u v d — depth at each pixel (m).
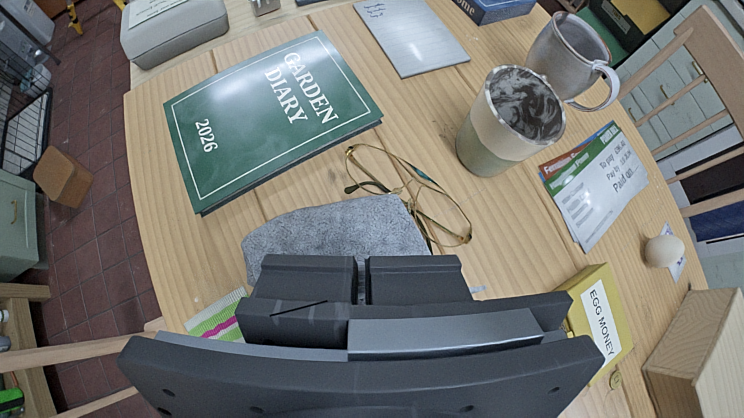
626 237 0.285
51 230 0.872
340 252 0.238
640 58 0.885
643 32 0.853
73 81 1.106
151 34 0.273
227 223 0.253
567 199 0.287
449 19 0.360
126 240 0.910
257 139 0.263
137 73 0.318
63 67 1.132
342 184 0.274
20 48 0.974
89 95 1.087
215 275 0.238
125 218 0.934
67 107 1.055
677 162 0.876
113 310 0.824
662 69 0.809
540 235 0.275
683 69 0.719
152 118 0.279
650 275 0.272
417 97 0.311
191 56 0.331
